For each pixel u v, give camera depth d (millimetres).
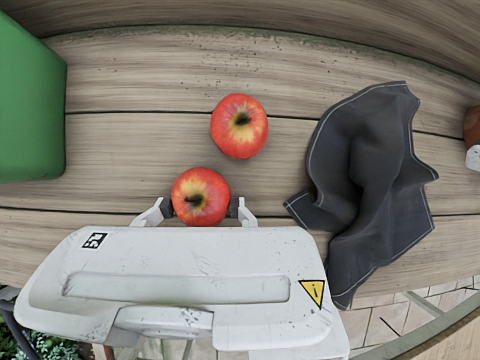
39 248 189
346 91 200
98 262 93
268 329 70
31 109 137
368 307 1163
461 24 125
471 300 286
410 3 124
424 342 257
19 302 63
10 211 183
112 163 189
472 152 78
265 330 69
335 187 204
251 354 71
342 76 198
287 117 202
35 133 143
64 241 101
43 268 81
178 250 103
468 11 110
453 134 214
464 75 204
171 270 92
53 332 56
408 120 204
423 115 209
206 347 1106
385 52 199
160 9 159
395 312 1189
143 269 91
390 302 1177
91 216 191
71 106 181
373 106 181
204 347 1105
